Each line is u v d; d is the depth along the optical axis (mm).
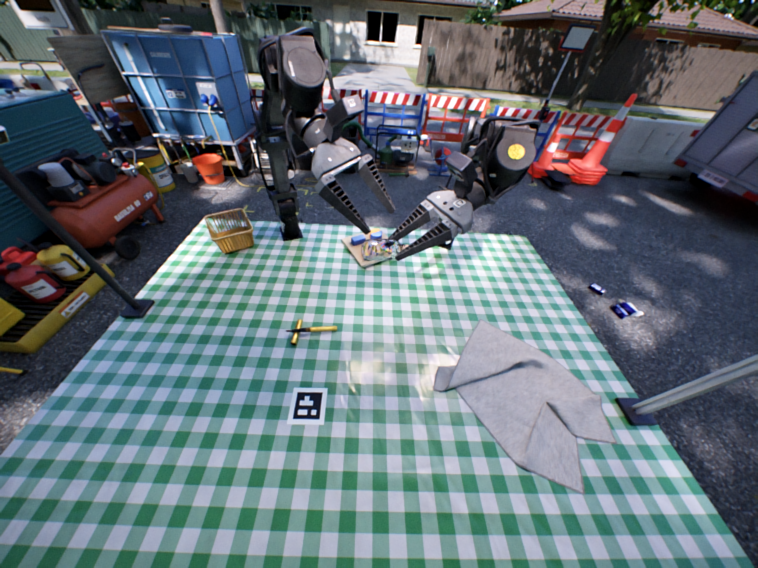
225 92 2767
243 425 519
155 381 570
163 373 583
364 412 549
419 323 723
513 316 760
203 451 483
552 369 642
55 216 1712
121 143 2844
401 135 3528
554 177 3469
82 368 580
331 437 512
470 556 404
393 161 3857
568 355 675
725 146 3071
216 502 433
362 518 430
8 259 1549
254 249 912
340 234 1005
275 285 795
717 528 440
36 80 3454
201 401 546
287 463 478
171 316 694
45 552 379
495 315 759
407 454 499
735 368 414
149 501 429
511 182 412
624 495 469
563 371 640
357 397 571
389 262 902
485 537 421
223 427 514
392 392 583
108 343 627
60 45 2127
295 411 543
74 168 1855
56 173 1662
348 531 418
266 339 661
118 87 2654
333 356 637
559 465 497
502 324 736
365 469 478
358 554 400
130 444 484
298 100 362
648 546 421
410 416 548
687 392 476
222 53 2662
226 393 561
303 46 336
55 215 1713
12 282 1451
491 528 429
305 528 417
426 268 891
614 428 552
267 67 388
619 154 3929
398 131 4288
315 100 370
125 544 391
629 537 428
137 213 2170
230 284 788
